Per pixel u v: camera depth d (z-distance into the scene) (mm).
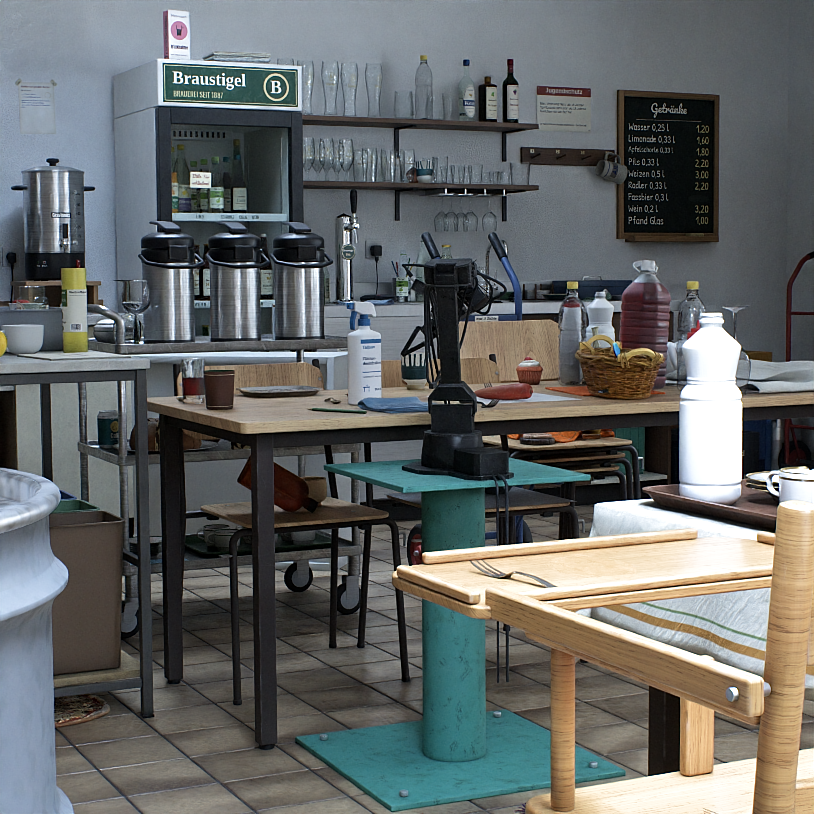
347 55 7350
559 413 3876
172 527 4219
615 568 1645
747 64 8318
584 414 3907
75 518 4065
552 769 1452
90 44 6836
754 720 1182
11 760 1386
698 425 2192
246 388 4347
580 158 7900
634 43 8012
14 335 4088
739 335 8418
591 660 1373
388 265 7514
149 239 4817
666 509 2209
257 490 3608
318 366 4599
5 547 1371
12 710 1387
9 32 6686
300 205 6600
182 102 6353
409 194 7535
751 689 1138
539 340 5468
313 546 5097
